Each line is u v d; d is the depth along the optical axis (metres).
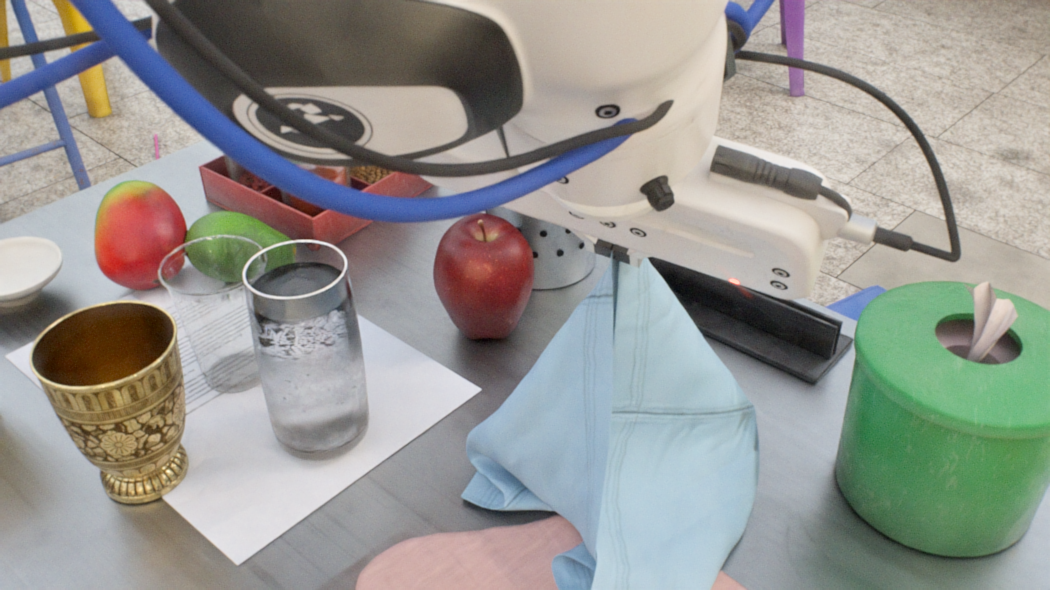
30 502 0.653
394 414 0.716
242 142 0.226
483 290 0.731
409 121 0.305
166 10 0.205
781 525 0.633
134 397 0.591
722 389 0.626
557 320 0.803
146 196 0.817
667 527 0.599
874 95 0.391
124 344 0.656
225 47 0.283
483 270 0.726
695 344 0.606
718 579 0.597
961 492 0.577
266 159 0.232
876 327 0.603
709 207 0.419
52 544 0.625
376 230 0.912
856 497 0.634
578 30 0.284
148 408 0.603
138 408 0.597
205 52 0.213
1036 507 0.606
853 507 0.640
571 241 0.816
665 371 0.594
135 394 0.591
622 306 0.562
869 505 0.624
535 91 0.321
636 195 0.386
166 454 0.638
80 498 0.656
